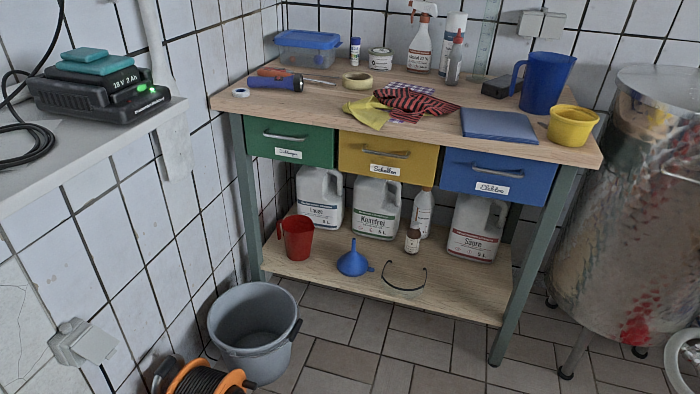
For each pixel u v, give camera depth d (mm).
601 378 1454
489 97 1246
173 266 1174
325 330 1583
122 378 1049
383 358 1491
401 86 1293
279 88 1241
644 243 1084
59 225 793
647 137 1002
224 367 1436
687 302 1136
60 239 799
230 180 1396
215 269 1414
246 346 1499
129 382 1078
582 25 1292
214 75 1194
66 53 580
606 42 1297
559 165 1040
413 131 1039
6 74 599
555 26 1266
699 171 944
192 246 1249
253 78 1214
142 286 1059
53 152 516
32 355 785
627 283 1157
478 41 1400
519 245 1784
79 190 821
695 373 1483
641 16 1237
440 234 1748
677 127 942
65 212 799
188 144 1081
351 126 1079
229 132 1333
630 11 1239
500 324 1371
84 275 872
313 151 1196
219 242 1403
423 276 1535
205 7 1096
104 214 895
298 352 1497
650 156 1006
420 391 1390
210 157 1253
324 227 1735
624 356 1534
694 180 921
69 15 731
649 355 1540
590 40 1307
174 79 1034
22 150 518
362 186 1588
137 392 1119
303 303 1690
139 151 961
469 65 1449
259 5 1365
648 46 1272
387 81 1335
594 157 949
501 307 1423
